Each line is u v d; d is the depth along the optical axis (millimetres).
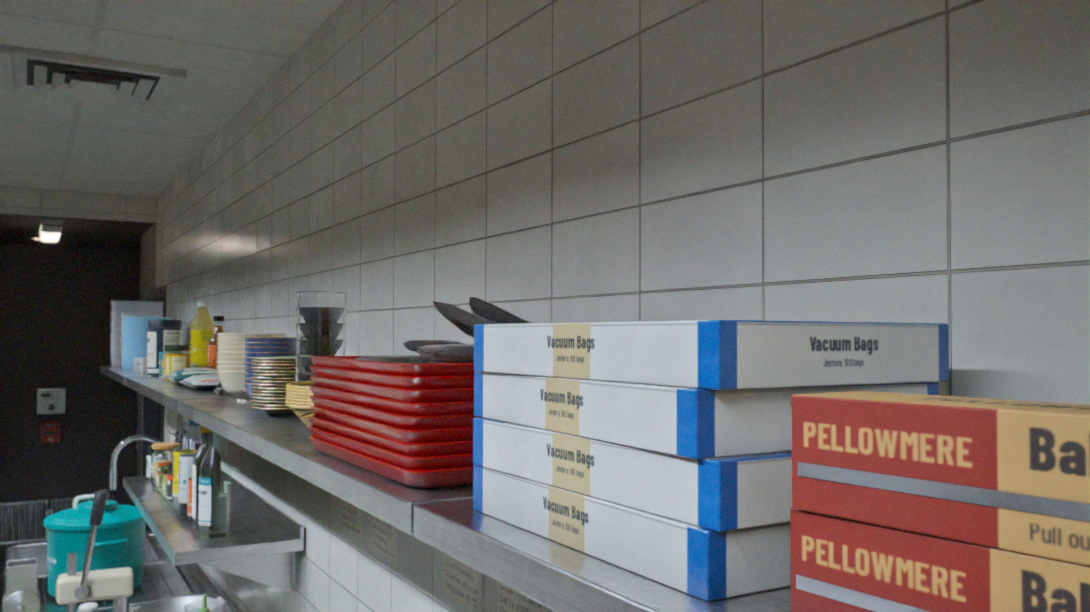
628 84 1057
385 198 1771
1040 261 624
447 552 736
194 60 2466
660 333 554
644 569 561
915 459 417
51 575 3229
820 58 801
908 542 422
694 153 950
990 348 655
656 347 558
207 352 3129
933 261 697
